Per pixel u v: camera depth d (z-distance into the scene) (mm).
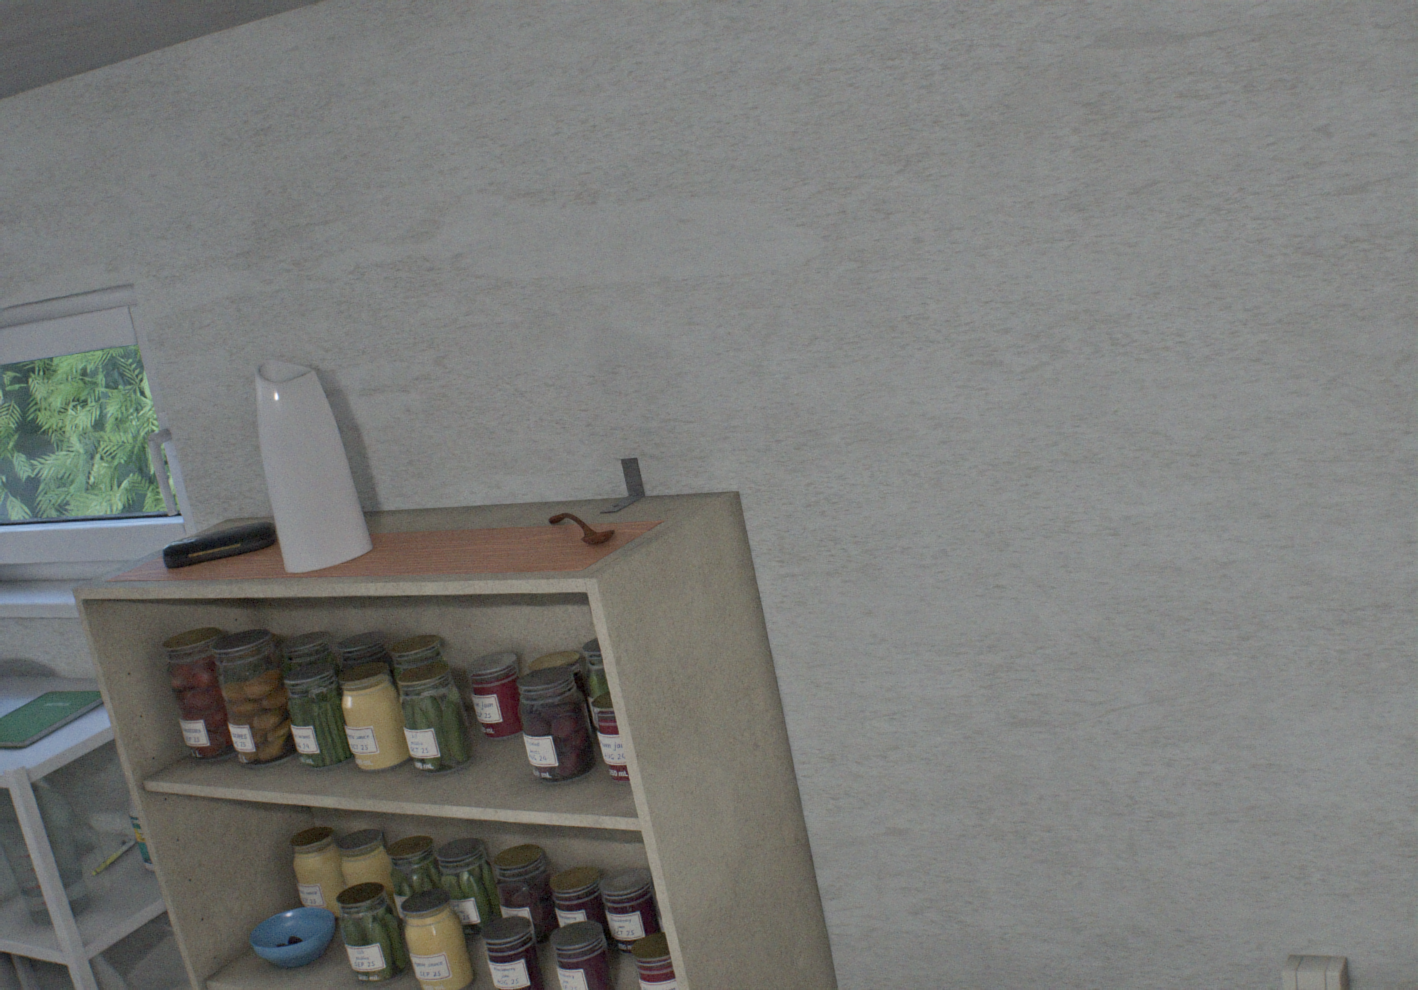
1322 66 1749
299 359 2551
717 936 2136
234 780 2445
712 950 2126
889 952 2319
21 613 3012
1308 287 1818
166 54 2525
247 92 2466
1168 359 1917
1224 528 1936
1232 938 2063
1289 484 1886
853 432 2136
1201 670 1995
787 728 2301
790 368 2155
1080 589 2043
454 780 2290
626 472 2312
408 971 2499
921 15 1950
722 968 2141
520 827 2578
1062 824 2138
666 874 2055
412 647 2448
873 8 1975
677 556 2114
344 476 2291
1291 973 1993
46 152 2710
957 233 2000
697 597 2144
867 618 2197
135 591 2384
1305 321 1830
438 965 2390
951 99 1960
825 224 2079
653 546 2074
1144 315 1917
